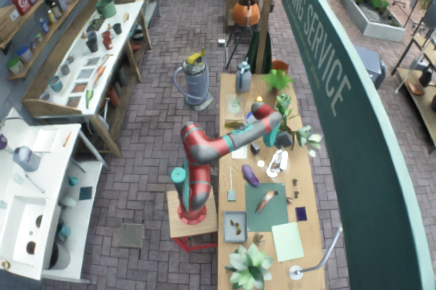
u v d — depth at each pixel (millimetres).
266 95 2121
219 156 1127
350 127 548
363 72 502
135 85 3500
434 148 2708
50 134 2008
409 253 316
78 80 2349
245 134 1152
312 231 1514
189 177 1486
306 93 3381
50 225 1592
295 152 1823
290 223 1535
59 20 2167
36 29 2022
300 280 1356
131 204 2568
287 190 1669
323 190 2627
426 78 3143
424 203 2477
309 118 3146
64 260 1912
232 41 4017
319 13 689
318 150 2899
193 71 2731
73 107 2046
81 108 2140
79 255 2058
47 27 2035
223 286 1353
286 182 1700
